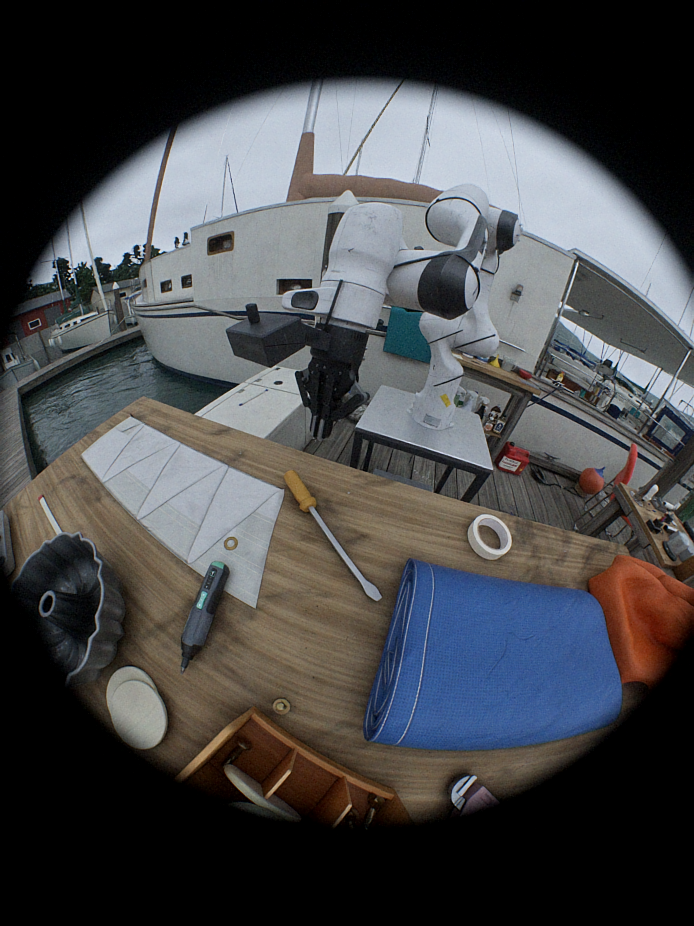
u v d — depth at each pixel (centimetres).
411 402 89.2
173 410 63.1
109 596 16.1
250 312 16.7
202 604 23.6
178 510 37.1
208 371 303.2
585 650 16.7
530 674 15.8
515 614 23.3
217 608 26.3
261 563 33.9
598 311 198.4
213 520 37.7
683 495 146.1
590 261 94.1
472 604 25.0
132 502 34.7
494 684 15.5
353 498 48.0
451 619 23.4
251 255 179.1
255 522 39.7
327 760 12.0
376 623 29.3
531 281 129.6
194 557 31.3
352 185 236.6
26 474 77.6
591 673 13.2
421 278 22.7
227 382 310.1
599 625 19.3
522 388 134.6
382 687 18.5
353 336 25.7
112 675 11.2
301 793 7.8
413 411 79.1
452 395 69.5
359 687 21.3
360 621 29.3
